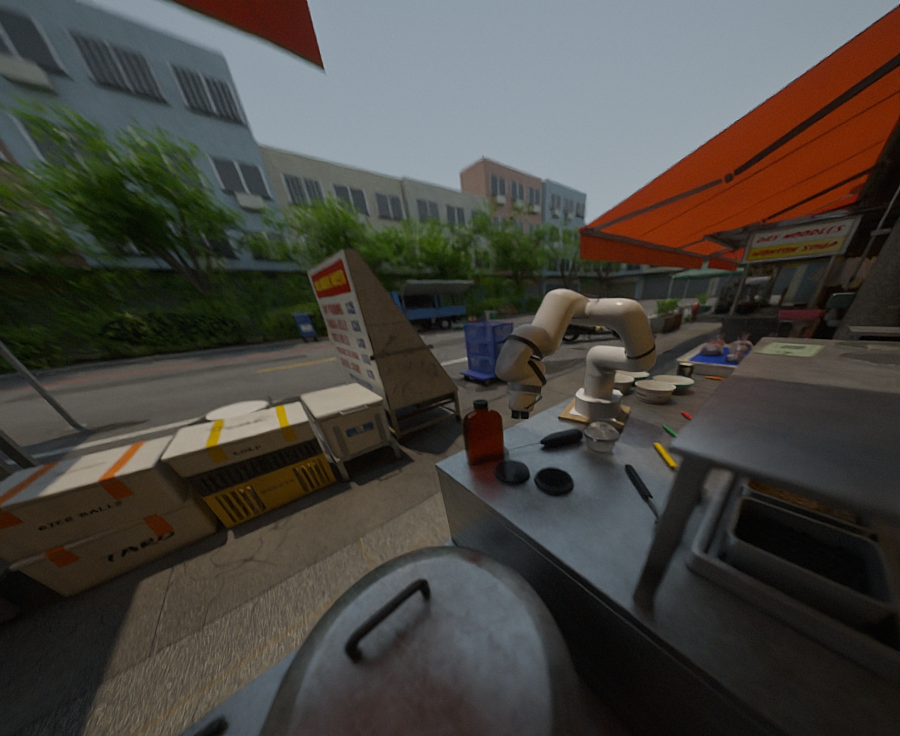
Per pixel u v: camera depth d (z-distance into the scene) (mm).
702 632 295
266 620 916
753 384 338
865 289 1404
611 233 2812
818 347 498
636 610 319
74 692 766
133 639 885
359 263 1434
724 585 332
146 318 7116
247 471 1383
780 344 541
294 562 1121
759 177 2515
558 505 486
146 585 1063
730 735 272
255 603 972
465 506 587
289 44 583
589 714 432
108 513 1037
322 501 1469
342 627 335
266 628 892
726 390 324
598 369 739
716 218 3303
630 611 318
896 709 234
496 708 261
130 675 795
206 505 1335
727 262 6588
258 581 1051
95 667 818
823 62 1391
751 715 245
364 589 381
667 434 700
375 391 1910
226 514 1287
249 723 445
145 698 745
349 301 1597
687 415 777
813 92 1590
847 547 330
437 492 1484
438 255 12489
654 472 558
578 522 447
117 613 967
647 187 2116
